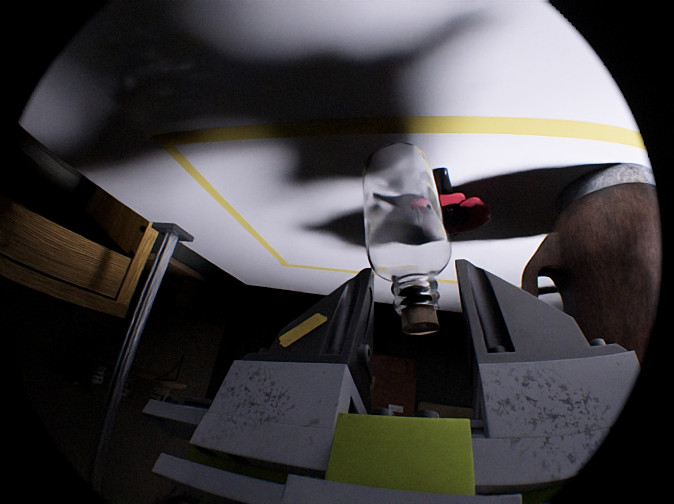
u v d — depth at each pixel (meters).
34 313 1.770
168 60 0.207
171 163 0.344
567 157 0.216
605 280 0.186
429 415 0.060
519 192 0.270
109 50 0.200
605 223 0.191
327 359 0.094
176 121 0.272
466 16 0.144
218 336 1.433
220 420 0.082
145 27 0.180
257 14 0.166
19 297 1.656
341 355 0.094
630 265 0.172
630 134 0.173
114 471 1.248
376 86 0.201
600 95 0.158
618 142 0.185
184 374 1.389
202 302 1.532
